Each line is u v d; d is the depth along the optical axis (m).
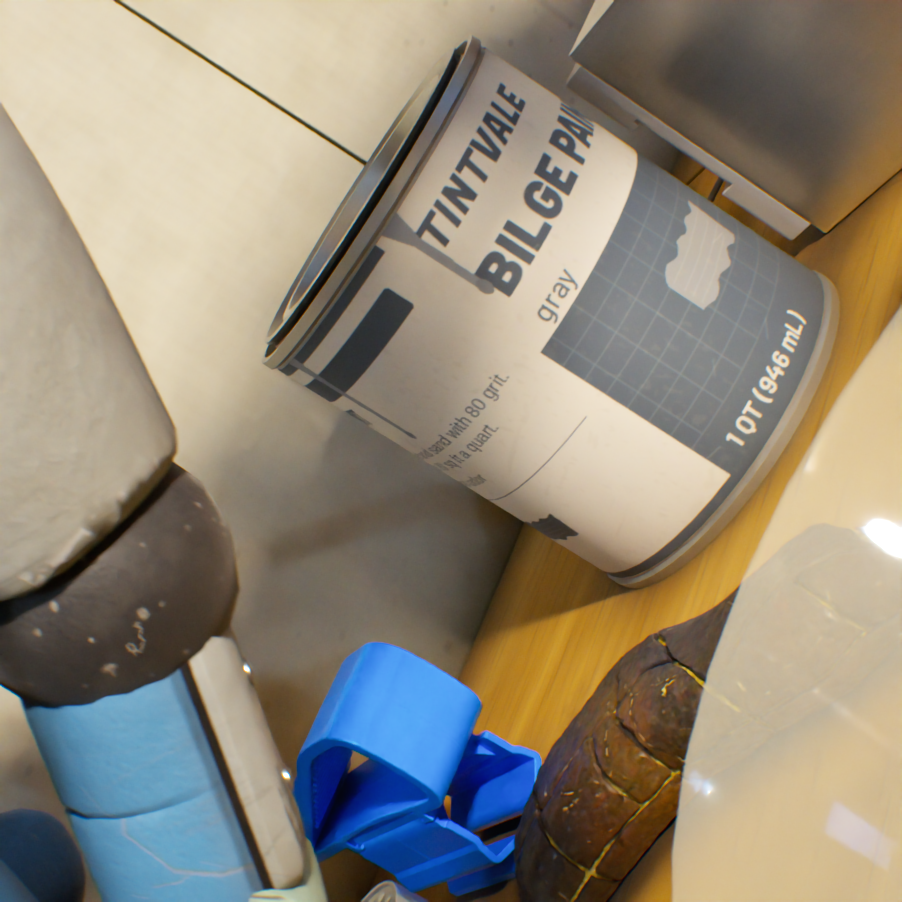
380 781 0.439
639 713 0.352
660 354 0.422
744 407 0.428
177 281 0.599
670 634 0.361
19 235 0.097
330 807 0.468
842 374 0.423
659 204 0.435
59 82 0.610
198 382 0.586
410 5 0.703
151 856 0.109
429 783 0.393
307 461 0.593
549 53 0.728
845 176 0.476
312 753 0.403
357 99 0.670
